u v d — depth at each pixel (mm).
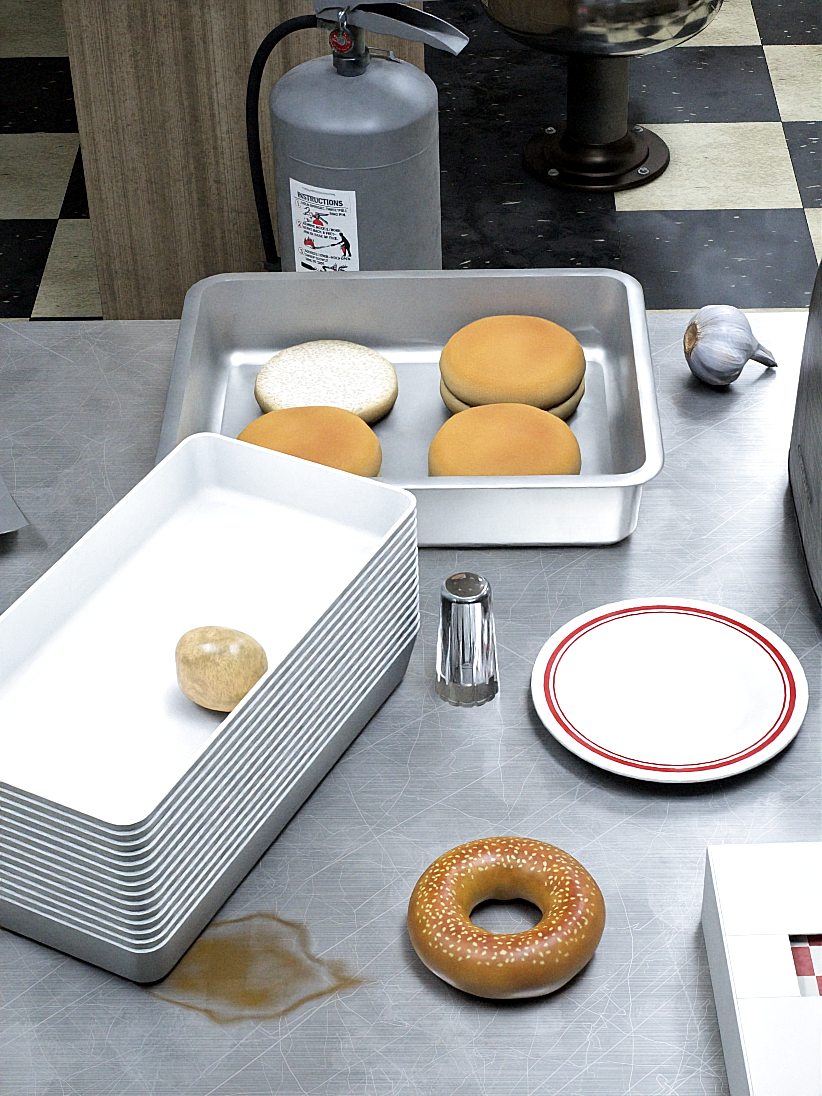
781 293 3370
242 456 1304
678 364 1593
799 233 3512
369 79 2592
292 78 2620
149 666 1199
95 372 1604
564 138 3698
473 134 3808
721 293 3374
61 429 1548
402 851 1215
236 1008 1130
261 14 2815
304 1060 1102
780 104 3867
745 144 3753
